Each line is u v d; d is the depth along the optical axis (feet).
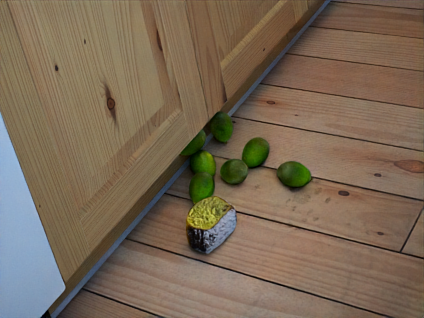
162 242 4.803
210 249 4.576
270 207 4.863
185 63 4.787
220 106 5.202
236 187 5.089
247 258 4.543
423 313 3.957
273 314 4.161
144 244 4.838
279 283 4.335
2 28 3.534
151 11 4.474
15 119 3.683
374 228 4.527
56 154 3.952
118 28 4.217
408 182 4.787
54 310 4.457
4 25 3.541
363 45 6.196
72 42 3.935
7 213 3.671
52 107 3.908
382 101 5.531
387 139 5.171
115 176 4.404
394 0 6.691
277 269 4.423
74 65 3.973
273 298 4.253
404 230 4.463
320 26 6.582
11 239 3.717
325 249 4.472
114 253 4.810
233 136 5.554
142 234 4.901
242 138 5.513
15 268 3.767
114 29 4.191
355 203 4.733
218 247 4.667
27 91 3.721
